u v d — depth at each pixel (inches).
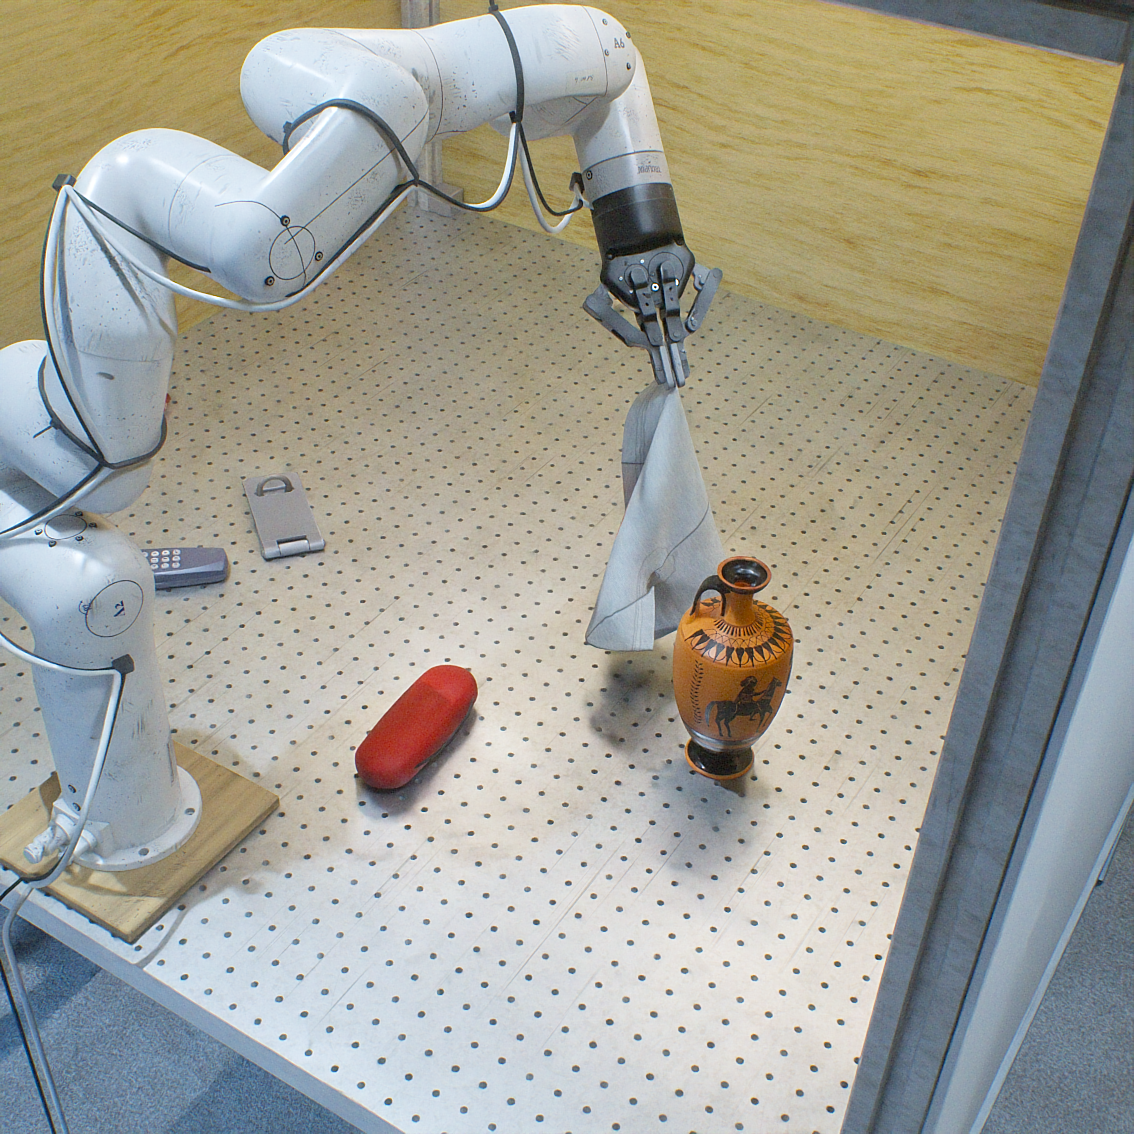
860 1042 46.18
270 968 47.55
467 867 51.05
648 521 54.01
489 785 54.06
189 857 50.29
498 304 82.18
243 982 47.10
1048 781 24.00
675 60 78.55
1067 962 85.89
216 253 39.38
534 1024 46.27
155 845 50.14
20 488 45.33
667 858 51.68
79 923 48.65
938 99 72.14
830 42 73.54
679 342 52.23
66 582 42.92
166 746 49.14
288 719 56.34
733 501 68.41
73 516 44.39
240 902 49.55
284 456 69.96
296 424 72.12
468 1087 44.49
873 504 68.61
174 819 50.86
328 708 56.88
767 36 75.13
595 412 73.91
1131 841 93.31
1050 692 23.08
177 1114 76.46
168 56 70.87
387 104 40.30
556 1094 44.69
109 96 68.69
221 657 58.92
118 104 69.31
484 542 65.34
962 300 76.91
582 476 69.54
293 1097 77.44
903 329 79.60
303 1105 77.11
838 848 52.31
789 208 79.48
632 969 48.01
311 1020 46.10
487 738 55.93
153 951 47.90
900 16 18.92
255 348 77.57
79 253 40.15
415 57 43.98
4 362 43.57
